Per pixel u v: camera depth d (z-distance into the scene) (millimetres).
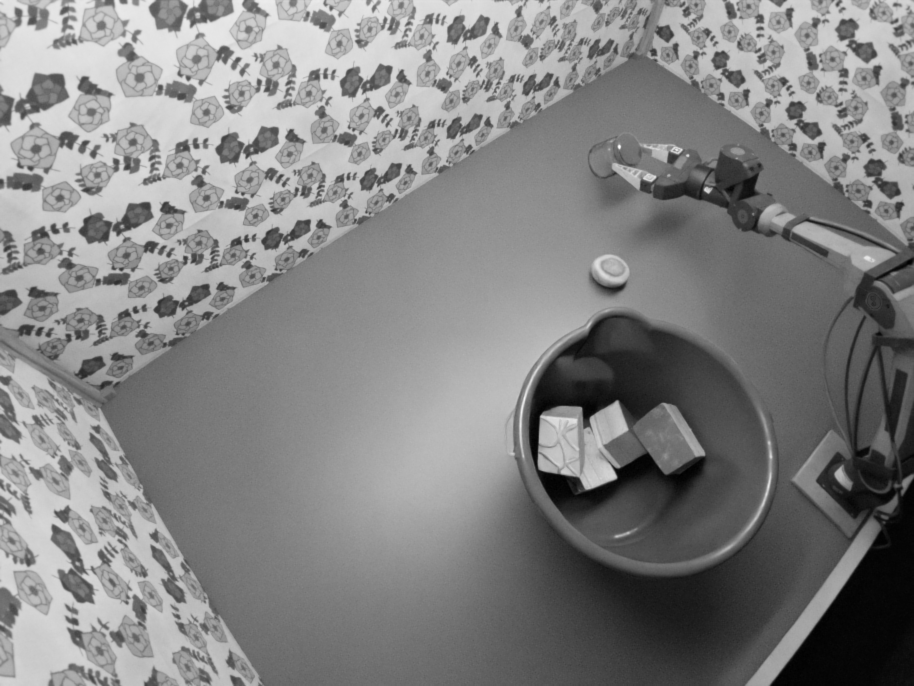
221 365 955
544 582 799
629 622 772
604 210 1116
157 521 812
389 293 1023
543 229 1093
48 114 538
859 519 824
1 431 548
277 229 942
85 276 728
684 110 1261
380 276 1040
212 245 863
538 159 1179
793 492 856
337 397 929
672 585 795
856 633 1532
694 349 720
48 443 642
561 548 821
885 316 644
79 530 572
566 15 1040
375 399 928
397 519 839
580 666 746
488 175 1157
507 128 1209
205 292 930
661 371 786
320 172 912
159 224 759
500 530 833
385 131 947
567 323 996
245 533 827
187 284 886
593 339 749
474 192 1136
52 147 568
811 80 1054
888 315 639
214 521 834
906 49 851
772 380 946
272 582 796
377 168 1006
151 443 890
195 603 725
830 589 787
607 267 1007
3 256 614
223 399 926
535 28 1008
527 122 1232
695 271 1050
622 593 791
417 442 894
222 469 872
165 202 739
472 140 1150
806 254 1073
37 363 753
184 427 903
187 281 881
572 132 1218
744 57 1145
